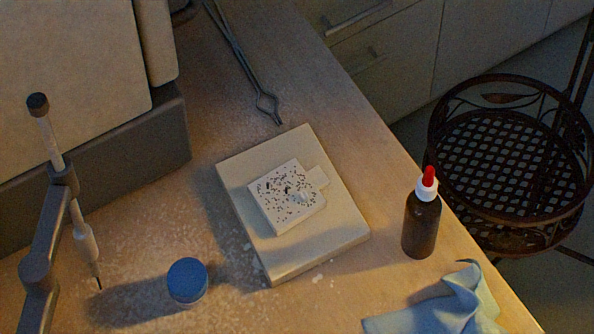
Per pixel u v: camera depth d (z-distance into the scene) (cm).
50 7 69.3
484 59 196.5
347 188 91.4
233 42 103.0
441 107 140.1
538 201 139.4
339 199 88.9
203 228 88.9
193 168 93.3
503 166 143.6
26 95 73.7
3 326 83.0
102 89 78.1
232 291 84.6
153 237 88.4
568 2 201.1
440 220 88.9
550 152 152.2
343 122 96.6
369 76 175.1
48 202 57.8
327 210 88.1
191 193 91.5
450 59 188.3
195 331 82.3
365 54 169.5
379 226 88.6
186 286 81.6
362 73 173.1
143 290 84.9
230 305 83.8
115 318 83.2
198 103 98.6
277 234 86.2
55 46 72.1
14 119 74.7
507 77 143.4
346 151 94.2
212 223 89.2
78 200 86.0
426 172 78.1
